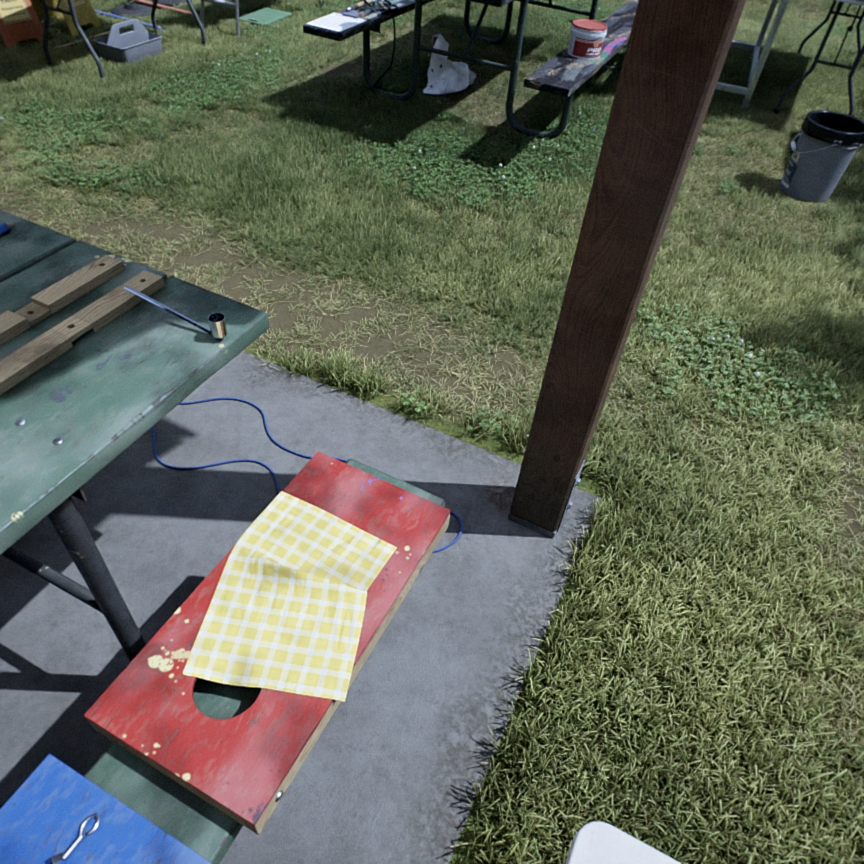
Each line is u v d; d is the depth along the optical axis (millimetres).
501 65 3718
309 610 1110
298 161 3385
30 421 1018
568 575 1793
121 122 3551
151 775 968
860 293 2902
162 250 2762
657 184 1144
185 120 3703
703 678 1609
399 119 3878
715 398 2319
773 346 2566
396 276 2724
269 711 991
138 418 1045
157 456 1967
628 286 1287
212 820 934
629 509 1939
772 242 3141
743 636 1688
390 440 2093
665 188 1142
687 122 1063
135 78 3951
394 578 1166
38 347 1108
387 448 2068
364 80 4238
